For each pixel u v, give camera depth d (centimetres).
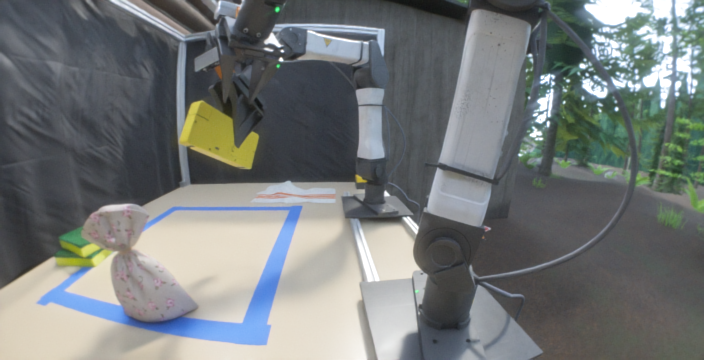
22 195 20.9
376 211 65.0
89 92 38.3
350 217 63.6
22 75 16.9
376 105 61.1
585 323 103.3
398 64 211.1
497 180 19.7
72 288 23.0
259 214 68.2
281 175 109.5
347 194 87.5
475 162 20.2
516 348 22.2
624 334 85.7
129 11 41.1
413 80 218.4
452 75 222.6
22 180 20.8
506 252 198.8
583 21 394.9
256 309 31.0
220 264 40.9
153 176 74.9
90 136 42.0
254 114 40.6
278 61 29.3
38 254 24.5
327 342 26.8
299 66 96.4
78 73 32.8
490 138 19.2
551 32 456.0
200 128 30.9
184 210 67.0
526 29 14.8
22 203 20.9
